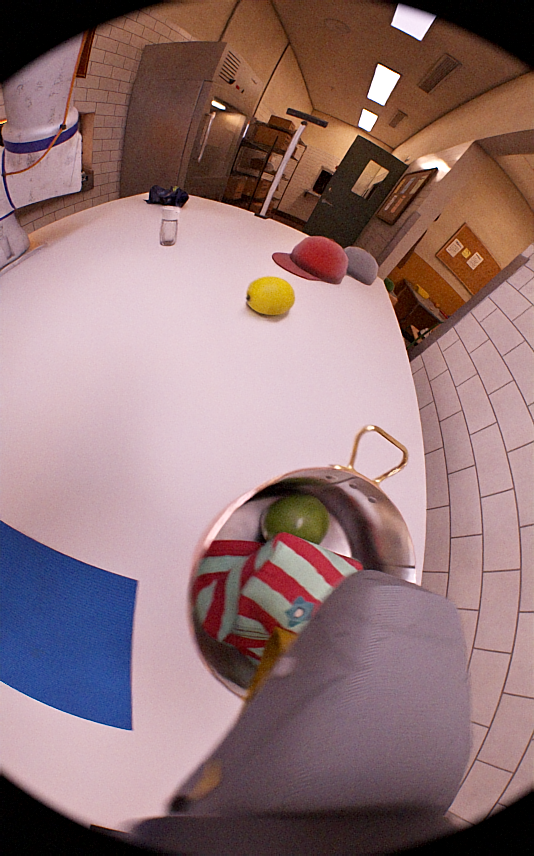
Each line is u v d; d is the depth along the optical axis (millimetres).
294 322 394
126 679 92
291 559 147
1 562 84
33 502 131
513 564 196
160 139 442
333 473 176
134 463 198
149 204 482
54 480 151
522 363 283
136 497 186
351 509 227
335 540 244
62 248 259
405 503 316
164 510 192
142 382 235
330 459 293
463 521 338
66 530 140
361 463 312
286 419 293
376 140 1762
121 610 129
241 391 284
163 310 291
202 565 176
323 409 326
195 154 593
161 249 363
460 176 488
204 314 318
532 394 255
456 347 493
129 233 357
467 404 423
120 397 217
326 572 156
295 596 134
